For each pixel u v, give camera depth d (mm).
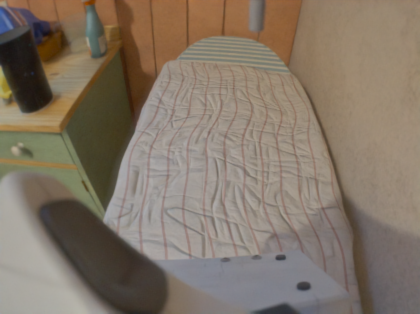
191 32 850
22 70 479
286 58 904
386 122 340
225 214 380
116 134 955
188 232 358
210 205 389
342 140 488
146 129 484
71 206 52
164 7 783
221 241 352
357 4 404
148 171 424
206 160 447
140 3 771
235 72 646
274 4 761
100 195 839
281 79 634
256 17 66
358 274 377
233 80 620
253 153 463
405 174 291
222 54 716
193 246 345
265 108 552
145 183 408
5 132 609
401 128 303
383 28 332
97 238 51
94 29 684
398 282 273
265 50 752
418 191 263
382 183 344
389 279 294
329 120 556
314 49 653
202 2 770
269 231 363
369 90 387
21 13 598
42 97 557
